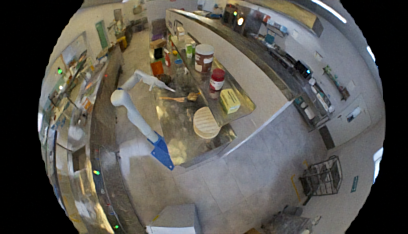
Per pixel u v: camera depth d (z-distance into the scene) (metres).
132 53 3.037
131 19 3.577
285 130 2.200
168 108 1.078
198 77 0.694
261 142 1.982
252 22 2.581
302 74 2.027
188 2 2.468
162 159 1.594
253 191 1.521
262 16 2.369
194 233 0.560
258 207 1.373
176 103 1.119
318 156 1.966
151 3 1.848
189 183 1.493
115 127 1.685
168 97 1.128
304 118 2.518
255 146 1.928
